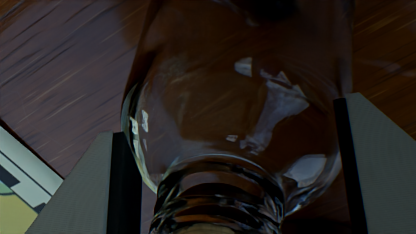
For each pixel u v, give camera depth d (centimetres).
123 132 15.2
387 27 20.8
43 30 23.6
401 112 22.3
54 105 25.3
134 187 15.3
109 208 14.2
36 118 25.8
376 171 12.8
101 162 14.8
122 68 23.8
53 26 23.4
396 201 12.3
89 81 24.4
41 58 24.3
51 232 14.1
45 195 27.9
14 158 27.1
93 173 14.7
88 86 24.5
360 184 12.7
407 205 12.2
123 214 14.3
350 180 13.0
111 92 24.4
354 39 21.3
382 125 13.3
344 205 24.9
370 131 13.3
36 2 23.1
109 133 15.2
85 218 14.0
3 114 26.1
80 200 14.3
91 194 14.3
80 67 24.1
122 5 22.4
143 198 26.9
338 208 25.1
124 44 23.2
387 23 20.8
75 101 25.0
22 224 29.2
